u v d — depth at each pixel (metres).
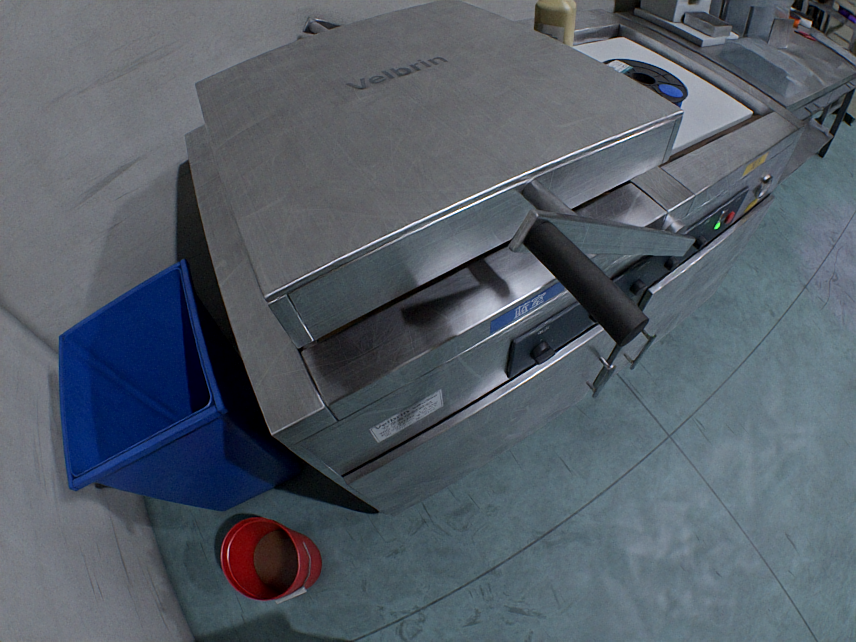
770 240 1.600
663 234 0.523
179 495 0.889
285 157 0.476
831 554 0.820
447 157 0.450
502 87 0.537
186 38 0.722
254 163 0.477
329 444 0.522
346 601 0.980
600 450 1.185
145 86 0.742
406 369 0.481
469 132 0.475
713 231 0.782
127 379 0.997
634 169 0.538
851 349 1.240
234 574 0.871
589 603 0.928
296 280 0.368
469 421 0.699
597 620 0.894
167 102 0.803
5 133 0.568
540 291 0.523
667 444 1.167
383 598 0.984
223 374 0.863
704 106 0.816
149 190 0.927
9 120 0.558
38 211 0.748
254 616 0.943
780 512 0.965
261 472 1.036
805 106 1.074
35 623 0.381
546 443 1.215
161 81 0.758
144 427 0.995
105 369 0.927
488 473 1.179
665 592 0.907
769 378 1.238
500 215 0.455
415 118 0.501
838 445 1.037
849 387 1.151
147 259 1.057
